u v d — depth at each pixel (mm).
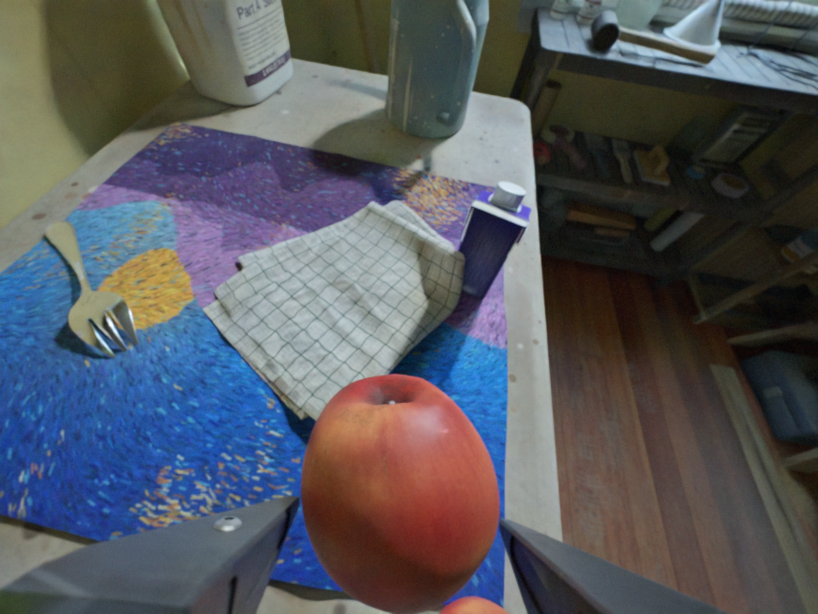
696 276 1337
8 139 352
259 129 471
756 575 842
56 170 401
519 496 242
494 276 298
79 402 248
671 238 1258
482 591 208
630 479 941
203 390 258
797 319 1250
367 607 202
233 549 59
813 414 981
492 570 214
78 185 377
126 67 460
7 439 229
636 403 1070
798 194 1007
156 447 236
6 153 353
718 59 804
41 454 228
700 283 1317
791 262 1028
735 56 828
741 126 1005
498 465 250
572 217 1373
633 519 886
